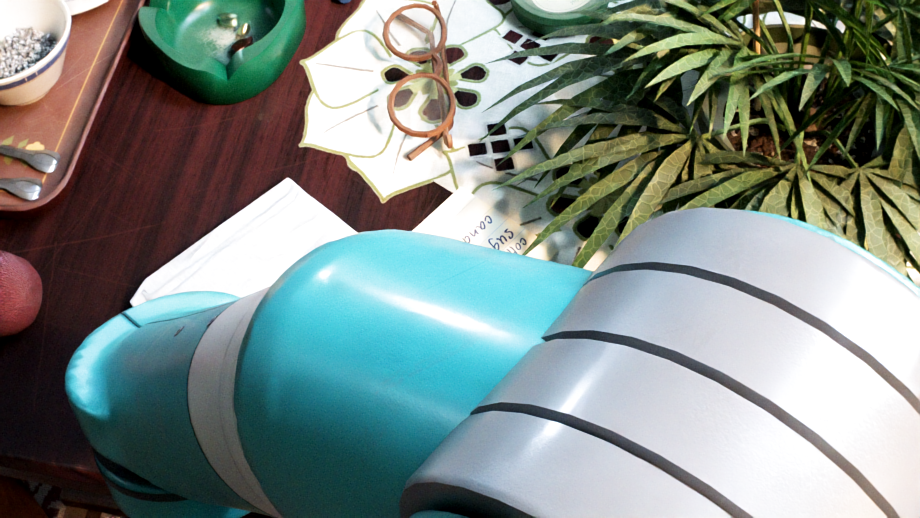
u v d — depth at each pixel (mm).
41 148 763
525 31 809
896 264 578
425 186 736
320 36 816
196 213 731
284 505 243
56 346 679
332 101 779
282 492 240
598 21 806
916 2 579
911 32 579
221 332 292
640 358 177
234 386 250
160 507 402
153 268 709
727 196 584
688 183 602
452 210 721
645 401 171
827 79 685
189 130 771
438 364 210
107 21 831
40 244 723
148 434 347
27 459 638
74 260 715
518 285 219
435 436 203
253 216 718
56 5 777
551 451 170
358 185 738
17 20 793
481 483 172
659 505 160
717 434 165
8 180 739
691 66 567
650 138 619
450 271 232
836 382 170
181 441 315
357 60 799
